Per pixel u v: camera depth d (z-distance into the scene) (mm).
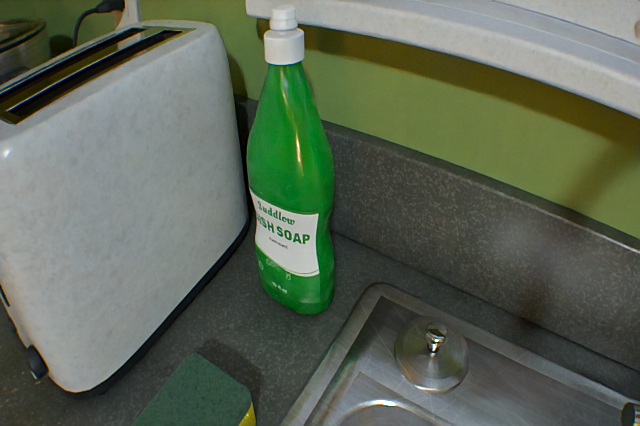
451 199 357
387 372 324
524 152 321
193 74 316
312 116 295
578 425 278
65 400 292
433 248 390
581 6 295
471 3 324
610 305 303
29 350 264
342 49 379
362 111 396
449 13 284
